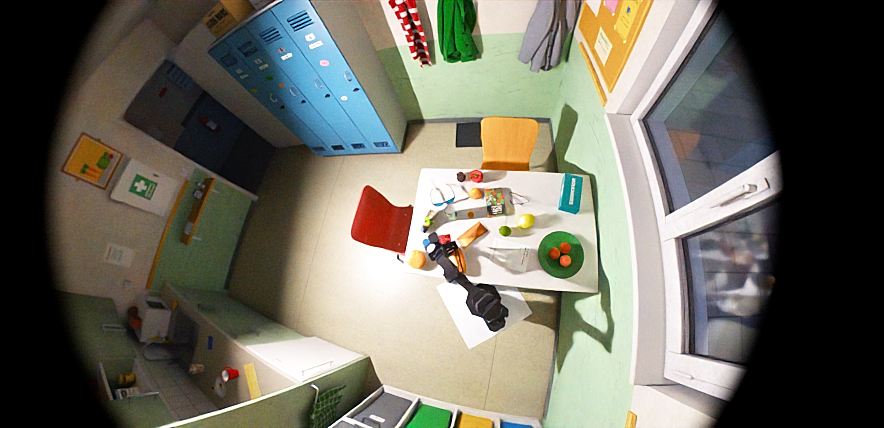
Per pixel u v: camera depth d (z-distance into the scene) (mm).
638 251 645
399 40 1660
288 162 3177
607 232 960
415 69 1929
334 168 2807
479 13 1324
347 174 2698
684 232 489
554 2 1018
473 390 1496
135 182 1464
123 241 1436
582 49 1112
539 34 1256
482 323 1210
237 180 3517
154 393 650
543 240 1110
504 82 1860
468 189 1370
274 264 2532
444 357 1664
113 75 1157
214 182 2436
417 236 1352
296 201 2803
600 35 872
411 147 2565
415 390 1612
